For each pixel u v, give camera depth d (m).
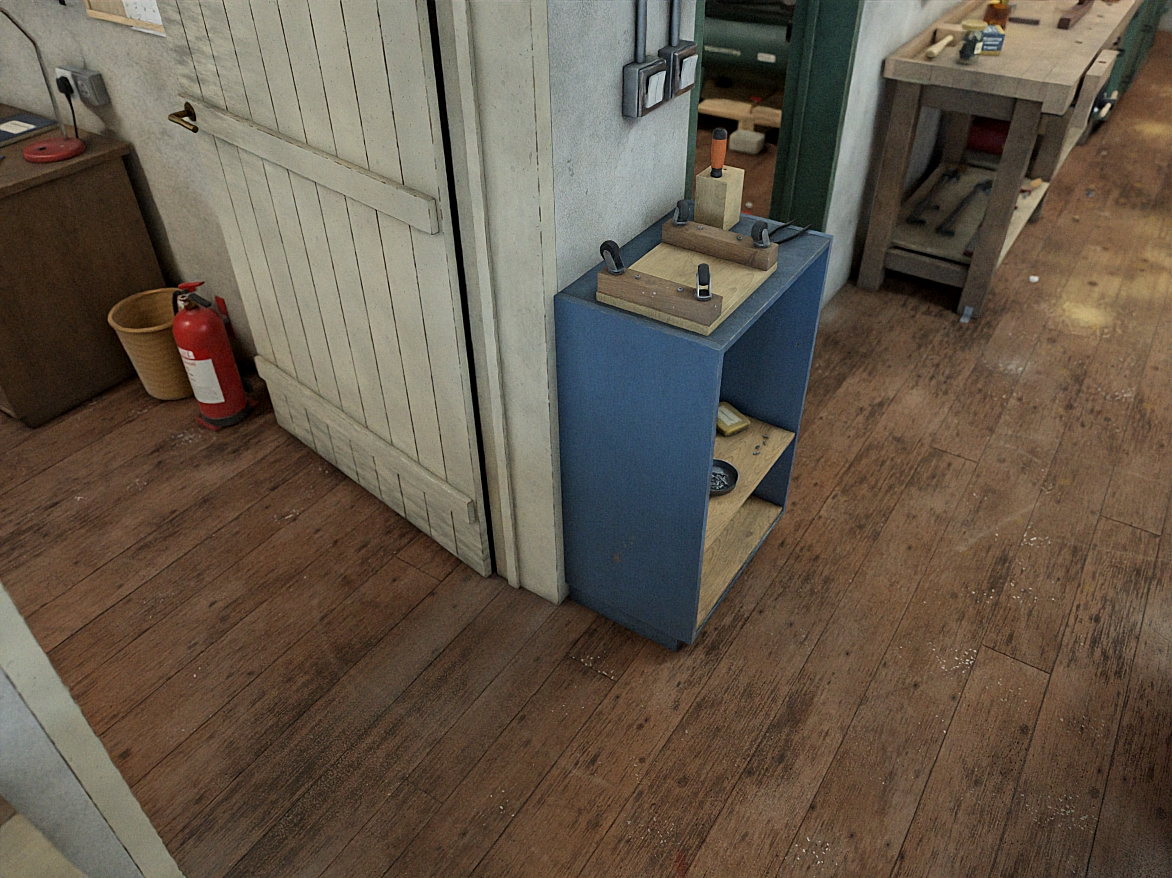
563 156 1.582
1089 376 3.011
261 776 1.883
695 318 1.592
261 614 2.232
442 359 1.929
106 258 2.846
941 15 3.391
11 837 0.944
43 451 2.754
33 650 1.021
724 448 2.179
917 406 2.888
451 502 2.187
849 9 2.616
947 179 3.870
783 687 2.044
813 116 2.846
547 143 1.528
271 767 1.899
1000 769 1.877
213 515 2.518
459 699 2.028
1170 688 2.030
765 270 1.745
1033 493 2.552
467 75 1.494
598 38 1.549
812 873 1.710
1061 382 2.984
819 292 1.979
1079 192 4.203
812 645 2.137
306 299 2.257
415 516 2.430
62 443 2.785
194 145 2.591
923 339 3.204
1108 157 4.543
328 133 1.815
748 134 4.701
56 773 1.108
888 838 1.762
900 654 2.113
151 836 1.289
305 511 2.527
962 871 1.710
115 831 1.226
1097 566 2.328
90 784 1.160
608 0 1.536
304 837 1.777
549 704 2.015
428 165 1.632
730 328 1.613
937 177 3.888
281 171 2.029
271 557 2.387
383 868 1.727
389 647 2.146
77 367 2.889
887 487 2.580
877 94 3.044
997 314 3.336
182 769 1.898
